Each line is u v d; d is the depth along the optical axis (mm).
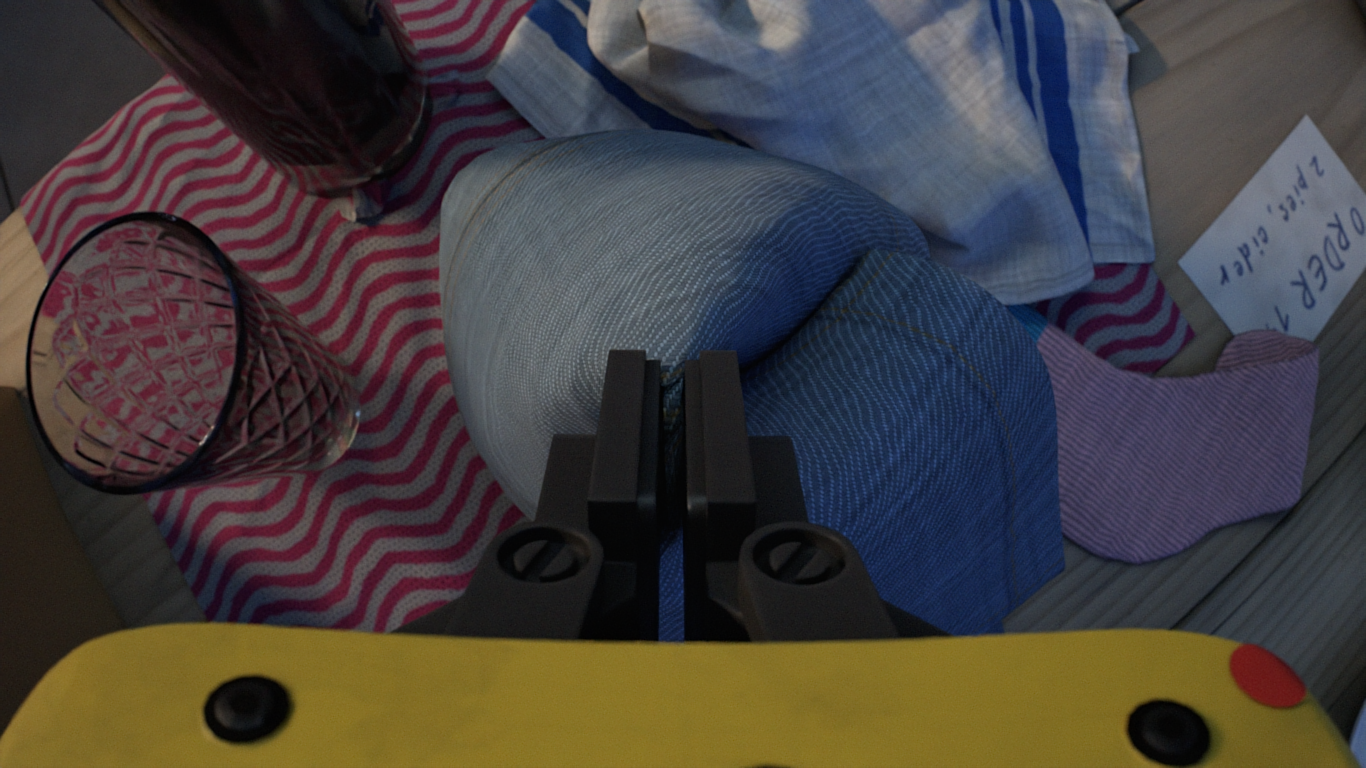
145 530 352
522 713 54
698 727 54
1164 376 368
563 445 122
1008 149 362
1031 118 367
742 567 91
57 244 369
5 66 1354
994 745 52
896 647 60
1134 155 388
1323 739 50
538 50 381
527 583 88
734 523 99
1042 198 352
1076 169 385
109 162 374
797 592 88
